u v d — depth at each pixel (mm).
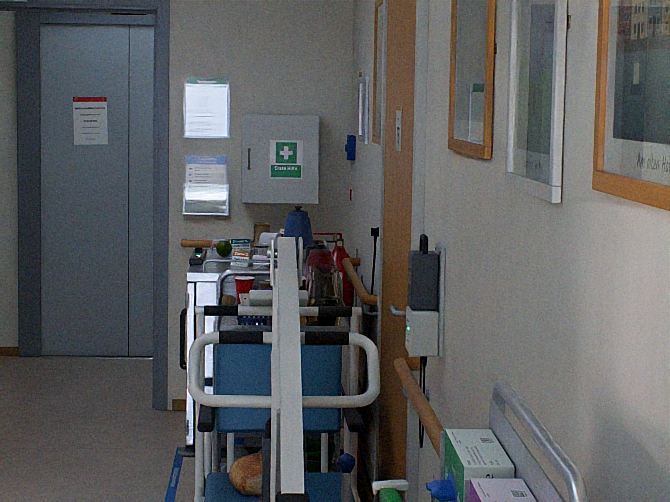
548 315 2478
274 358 3313
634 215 1922
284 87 7681
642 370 1873
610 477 2035
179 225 7728
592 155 2166
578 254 2253
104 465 6643
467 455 1928
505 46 2940
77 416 7638
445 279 3829
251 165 7559
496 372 3005
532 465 1755
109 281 9319
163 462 6715
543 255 2527
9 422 7473
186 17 7617
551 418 2444
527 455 1790
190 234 7736
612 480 2024
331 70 7685
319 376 4653
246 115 7531
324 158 7731
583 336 2212
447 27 3846
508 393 2001
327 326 5047
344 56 7681
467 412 3407
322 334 3508
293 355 2848
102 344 9359
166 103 7646
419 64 4281
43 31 9134
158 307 7769
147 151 9246
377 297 5642
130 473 6511
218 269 6011
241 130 7693
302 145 7562
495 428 2052
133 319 9352
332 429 4651
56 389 8322
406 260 4622
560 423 2371
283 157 7563
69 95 9184
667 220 1767
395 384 4937
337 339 3507
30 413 7690
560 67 2351
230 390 4633
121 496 6137
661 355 1787
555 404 2412
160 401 7809
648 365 1845
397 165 4954
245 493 4357
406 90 4681
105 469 6573
